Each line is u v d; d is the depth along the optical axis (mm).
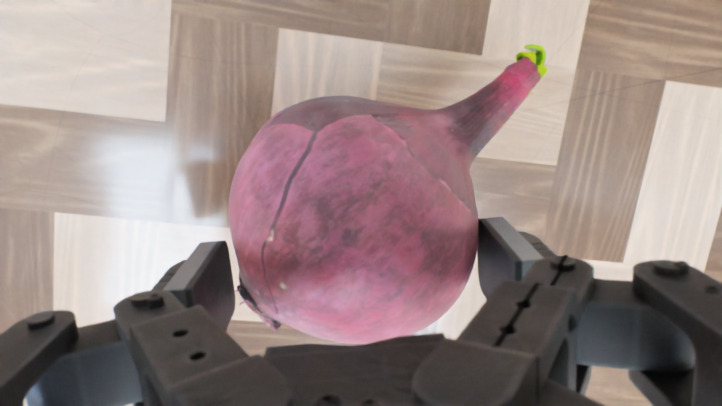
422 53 189
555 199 206
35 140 182
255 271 140
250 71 185
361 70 188
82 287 195
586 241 211
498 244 135
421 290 134
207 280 135
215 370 72
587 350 111
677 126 205
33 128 181
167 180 190
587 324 110
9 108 179
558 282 107
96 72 180
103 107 182
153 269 196
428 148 141
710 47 199
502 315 85
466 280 148
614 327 108
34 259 191
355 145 132
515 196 204
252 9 180
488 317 85
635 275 108
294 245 130
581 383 107
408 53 189
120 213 191
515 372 66
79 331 115
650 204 211
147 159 187
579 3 191
